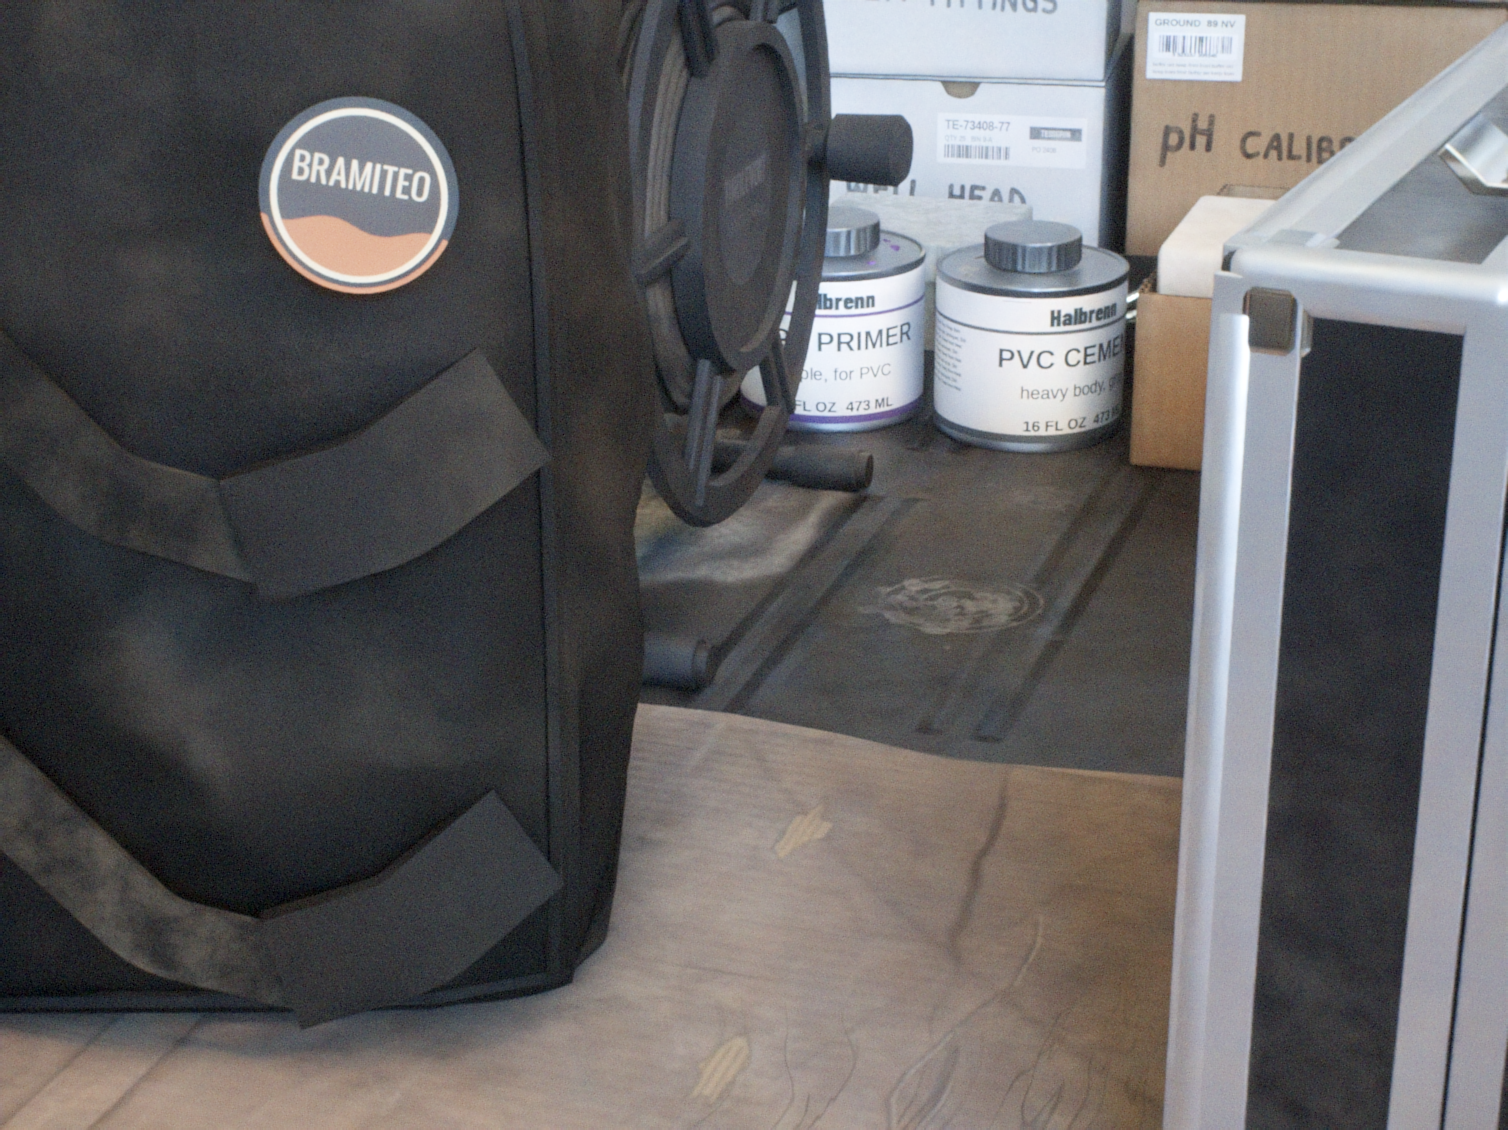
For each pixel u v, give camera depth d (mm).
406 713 726
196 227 670
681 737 961
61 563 696
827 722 979
